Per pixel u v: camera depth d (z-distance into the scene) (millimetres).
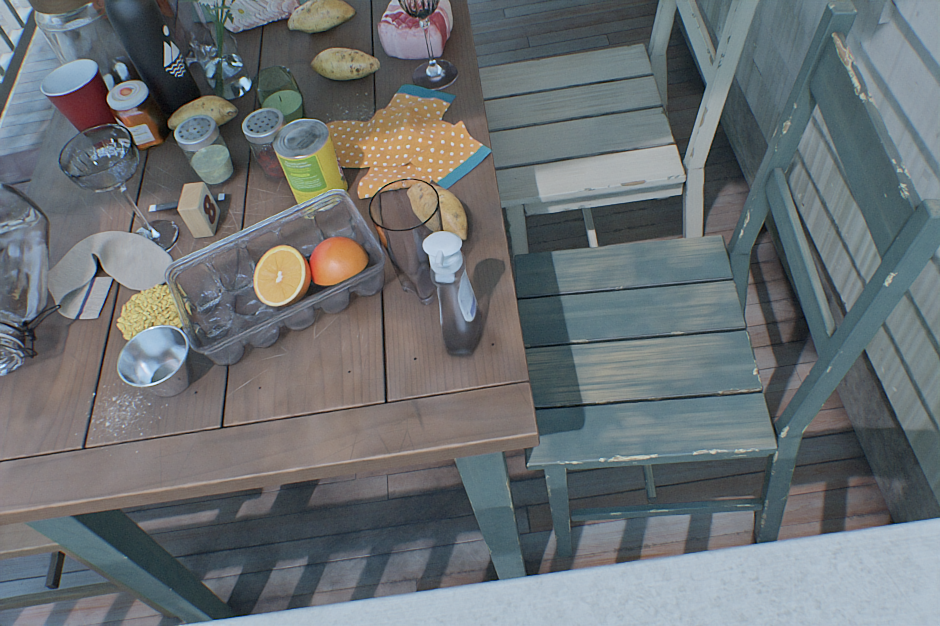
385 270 1049
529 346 1311
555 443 1198
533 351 1301
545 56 2469
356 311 1014
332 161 1086
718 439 1167
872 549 615
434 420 906
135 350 972
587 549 1550
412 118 1192
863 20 1305
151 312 1036
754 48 1819
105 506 918
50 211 1205
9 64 2594
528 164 1562
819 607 596
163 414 960
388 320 999
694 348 1263
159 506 1728
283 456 904
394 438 899
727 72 1327
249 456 910
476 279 1019
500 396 913
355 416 923
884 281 877
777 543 628
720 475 1602
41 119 2624
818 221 1615
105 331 1050
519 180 1535
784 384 1702
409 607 636
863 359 1527
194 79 1358
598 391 1241
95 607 1612
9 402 1001
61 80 1261
